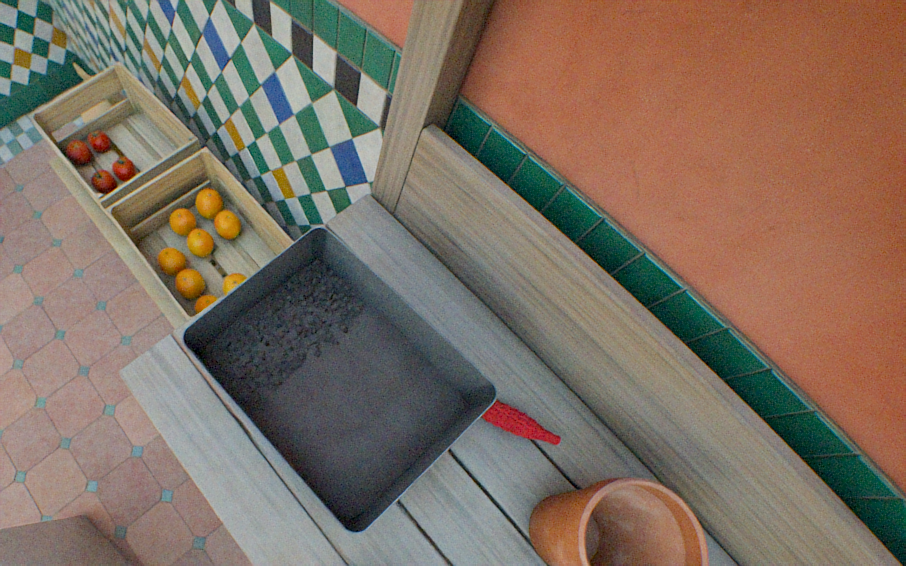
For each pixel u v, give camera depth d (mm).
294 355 398
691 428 337
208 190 937
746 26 197
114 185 1012
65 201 1573
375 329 407
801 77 192
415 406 386
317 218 809
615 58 259
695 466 358
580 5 255
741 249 268
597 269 331
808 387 282
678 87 241
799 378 284
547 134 334
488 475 412
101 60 1386
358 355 399
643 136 276
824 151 202
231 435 431
